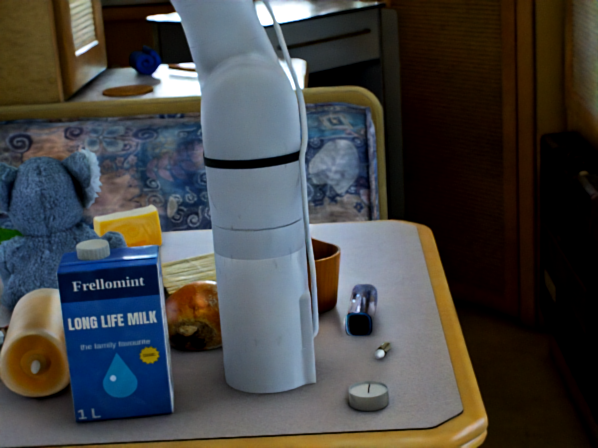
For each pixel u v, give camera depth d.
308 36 2.833
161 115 2.169
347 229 1.702
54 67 2.184
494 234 3.165
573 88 2.753
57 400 1.193
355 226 1.714
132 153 2.092
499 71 3.020
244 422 1.117
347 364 1.233
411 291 1.434
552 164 2.665
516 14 2.923
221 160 1.107
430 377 1.188
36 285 1.391
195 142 2.092
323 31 2.866
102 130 2.116
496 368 2.895
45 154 2.099
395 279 1.480
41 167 1.412
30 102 2.204
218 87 1.091
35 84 2.194
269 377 1.171
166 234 1.737
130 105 2.183
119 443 1.095
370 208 2.127
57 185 1.403
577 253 2.426
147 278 1.101
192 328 1.284
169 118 2.169
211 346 1.295
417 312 1.365
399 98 3.143
